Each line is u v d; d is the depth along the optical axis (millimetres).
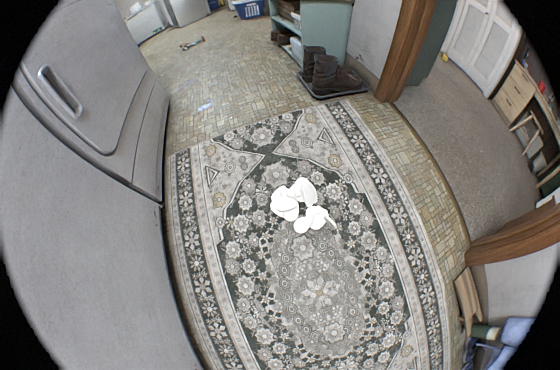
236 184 615
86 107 236
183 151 695
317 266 488
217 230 554
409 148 625
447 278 400
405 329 356
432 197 533
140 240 395
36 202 83
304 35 657
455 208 499
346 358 347
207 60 1058
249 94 813
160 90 737
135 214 411
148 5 1516
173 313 380
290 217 546
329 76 669
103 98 305
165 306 366
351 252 494
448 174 560
